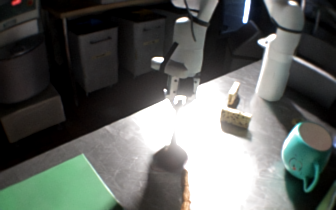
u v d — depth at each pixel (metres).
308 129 0.501
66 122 2.027
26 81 1.526
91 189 0.441
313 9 2.818
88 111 2.174
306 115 0.694
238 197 0.453
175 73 0.481
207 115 0.675
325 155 0.410
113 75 2.329
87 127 1.996
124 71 2.845
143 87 2.558
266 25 3.666
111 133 0.597
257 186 0.474
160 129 0.619
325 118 0.684
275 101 0.753
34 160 0.502
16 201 0.386
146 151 0.553
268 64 0.703
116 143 0.569
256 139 0.598
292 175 0.495
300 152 0.436
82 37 1.902
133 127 0.620
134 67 2.497
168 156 0.542
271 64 0.693
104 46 2.092
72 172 0.471
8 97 1.505
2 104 1.618
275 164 0.526
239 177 0.496
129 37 2.349
